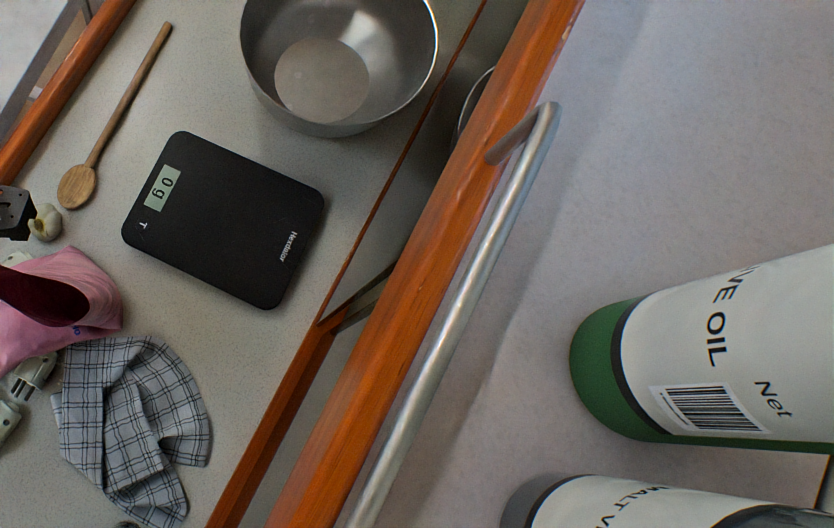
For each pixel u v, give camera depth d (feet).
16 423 2.427
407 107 2.776
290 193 2.624
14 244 2.661
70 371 2.467
